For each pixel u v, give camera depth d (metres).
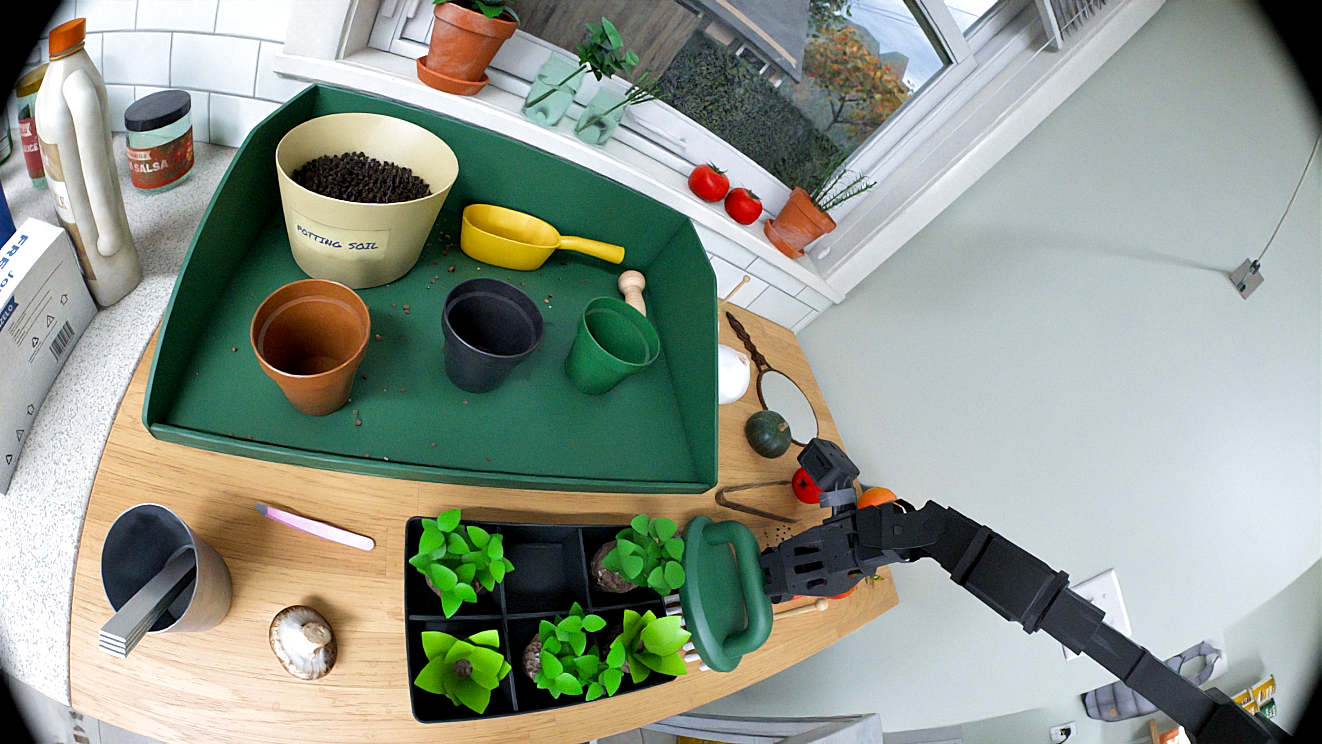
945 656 0.501
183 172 0.206
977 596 0.176
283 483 0.211
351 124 0.289
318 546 0.209
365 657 0.190
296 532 0.202
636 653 0.262
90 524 0.082
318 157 0.281
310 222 0.237
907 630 0.574
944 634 0.516
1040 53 0.358
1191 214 0.231
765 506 0.512
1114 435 0.359
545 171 0.449
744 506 0.467
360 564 0.222
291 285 0.209
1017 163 0.502
